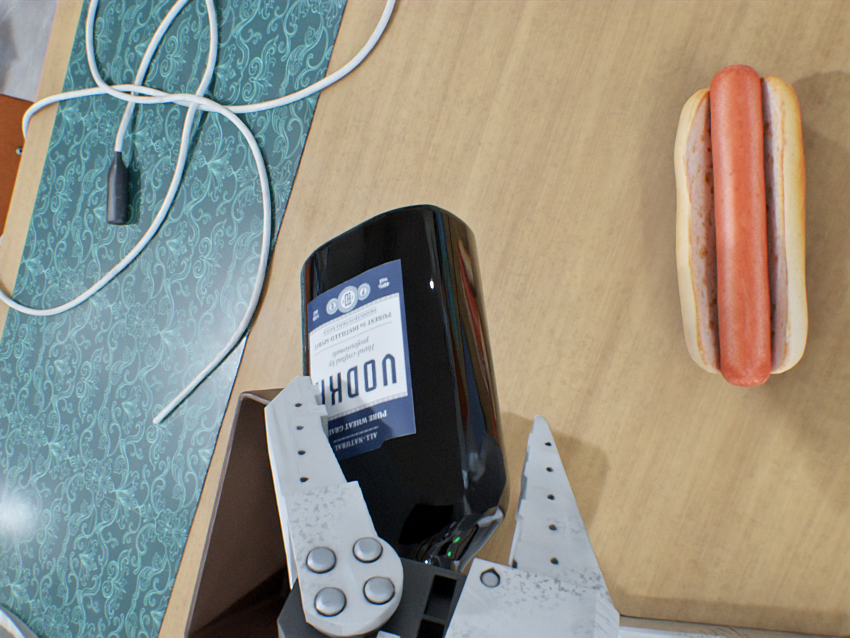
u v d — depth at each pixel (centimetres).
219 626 39.4
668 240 34.1
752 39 32.6
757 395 32.2
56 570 54.4
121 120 52.2
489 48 38.7
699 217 31.1
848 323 30.6
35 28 178.9
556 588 15.6
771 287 30.1
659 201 34.4
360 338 22.3
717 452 32.9
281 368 44.9
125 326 51.5
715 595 32.8
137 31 51.6
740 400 32.5
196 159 48.6
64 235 54.9
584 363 35.9
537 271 37.1
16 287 57.5
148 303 50.5
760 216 29.5
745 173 29.3
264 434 38.5
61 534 54.2
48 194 55.9
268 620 41.1
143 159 51.0
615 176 35.4
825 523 30.8
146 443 50.2
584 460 35.8
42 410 55.7
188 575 48.2
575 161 36.3
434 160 40.1
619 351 35.1
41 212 56.3
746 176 29.3
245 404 36.5
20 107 69.7
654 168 34.5
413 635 15.0
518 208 37.7
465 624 14.8
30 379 56.4
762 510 32.0
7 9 184.4
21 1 181.7
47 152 56.2
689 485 33.4
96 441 52.7
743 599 32.3
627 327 34.9
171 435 49.1
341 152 43.1
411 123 40.9
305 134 44.3
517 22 38.0
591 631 14.9
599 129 35.8
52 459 54.9
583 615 15.1
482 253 38.6
